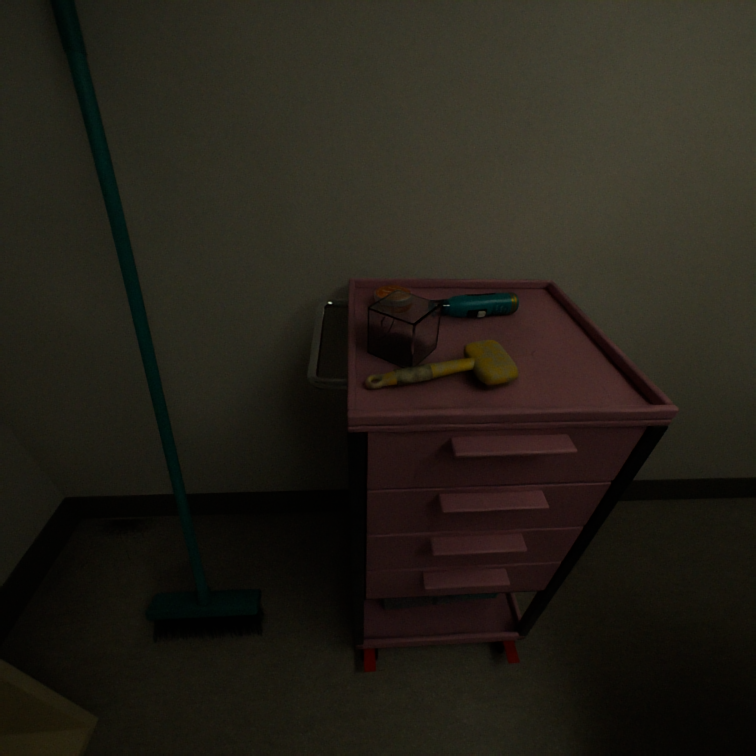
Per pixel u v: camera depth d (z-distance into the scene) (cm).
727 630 106.2
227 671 95.5
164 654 98.0
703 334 95.5
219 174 68.3
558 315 71.2
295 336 89.6
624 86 63.8
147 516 127.8
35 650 98.4
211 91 61.2
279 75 60.4
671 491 135.7
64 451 108.1
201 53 58.4
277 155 67.0
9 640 100.0
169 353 90.4
